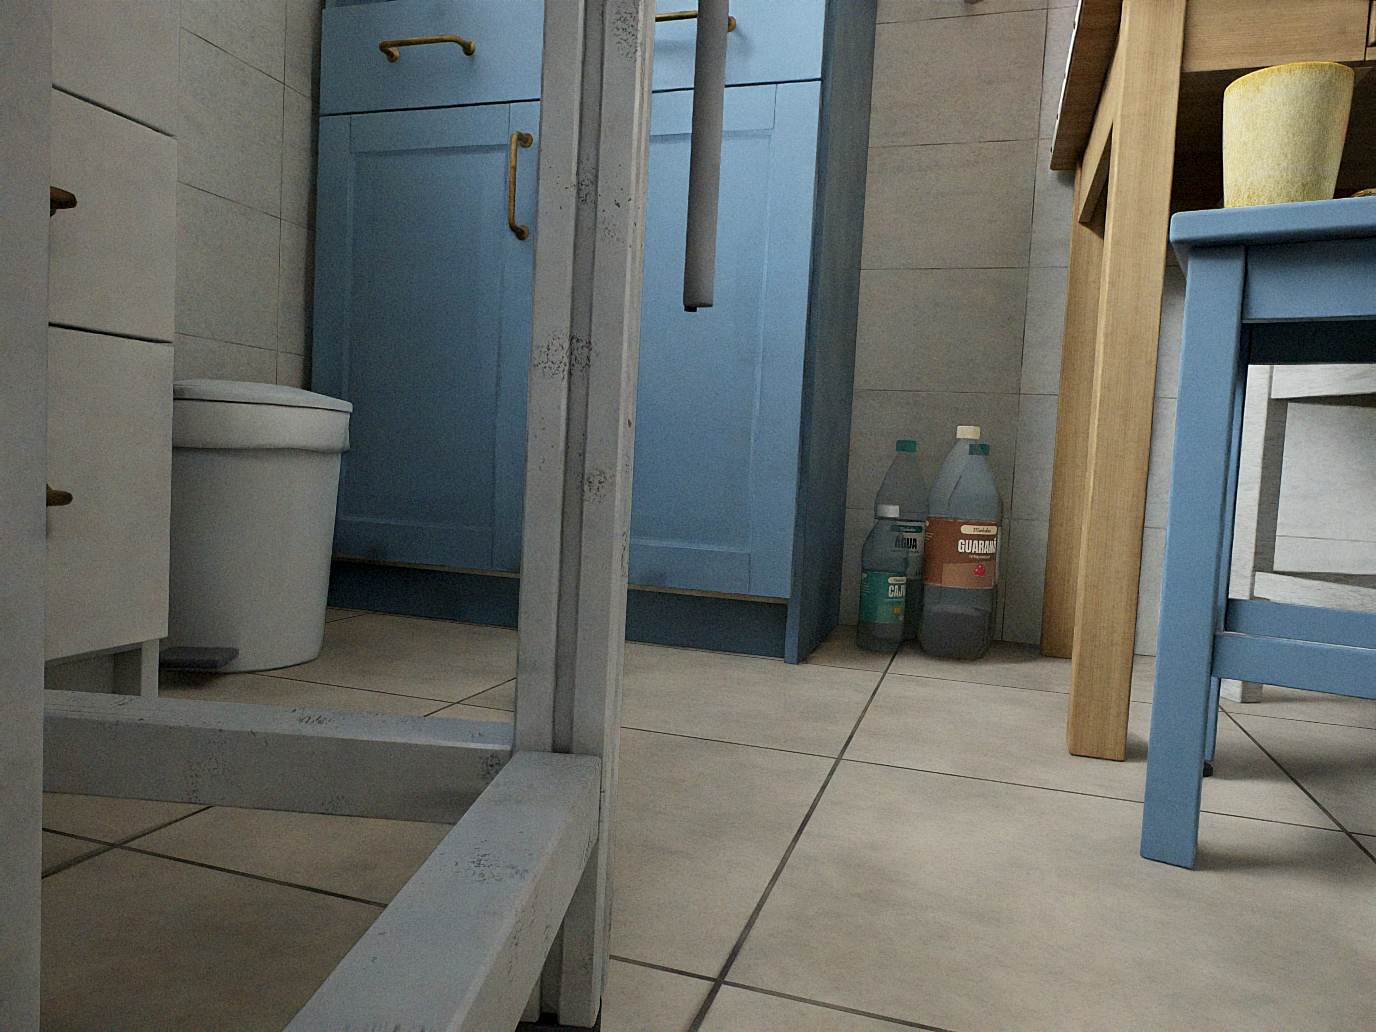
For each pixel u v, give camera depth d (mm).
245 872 573
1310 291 612
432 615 1464
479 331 1365
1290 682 622
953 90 1519
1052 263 1485
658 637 1352
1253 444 1163
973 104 1511
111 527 745
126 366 748
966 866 638
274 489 1049
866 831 690
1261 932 565
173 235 782
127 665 810
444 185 1372
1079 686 904
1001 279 1509
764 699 1065
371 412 1425
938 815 731
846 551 1601
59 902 525
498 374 1361
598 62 382
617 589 393
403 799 399
